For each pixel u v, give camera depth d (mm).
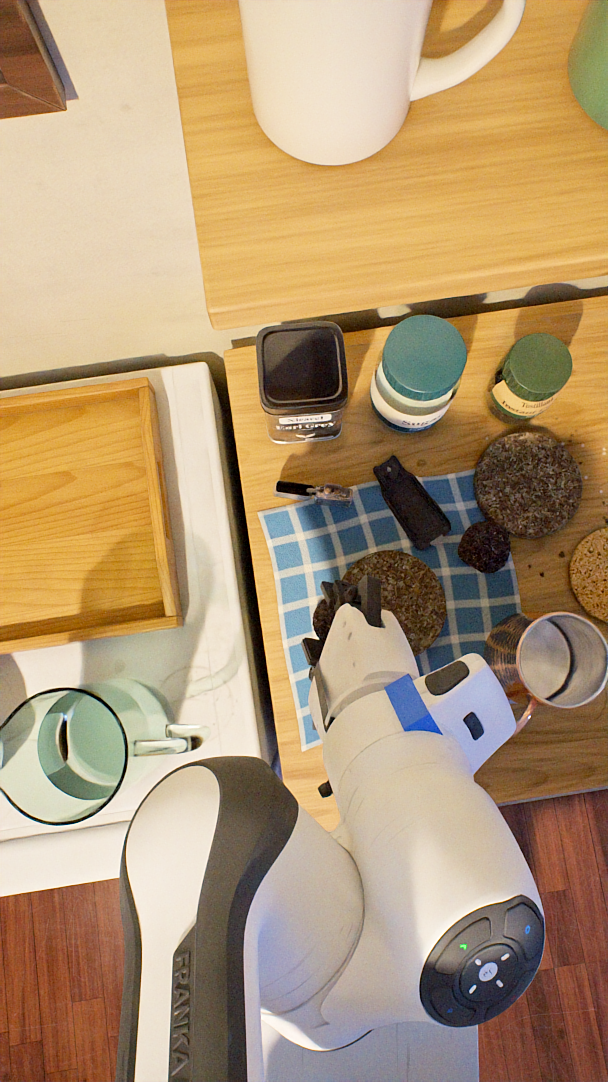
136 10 394
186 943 319
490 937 343
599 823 1529
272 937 358
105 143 487
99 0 385
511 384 691
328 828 710
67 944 1492
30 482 777
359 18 262
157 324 752
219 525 778
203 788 372
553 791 716
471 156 348
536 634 736
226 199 344
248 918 333
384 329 792
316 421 706
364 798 428
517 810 1533
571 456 755
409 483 758
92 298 681
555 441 757
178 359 846
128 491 775
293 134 328
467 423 775
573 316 794
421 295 351
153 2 391
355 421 775
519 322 793
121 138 485
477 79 354
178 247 621
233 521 847
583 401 779
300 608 742
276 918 355
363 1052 776
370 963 371
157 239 604
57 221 561
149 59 426
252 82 322
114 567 762
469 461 768
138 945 335
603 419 776
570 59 346
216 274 338
